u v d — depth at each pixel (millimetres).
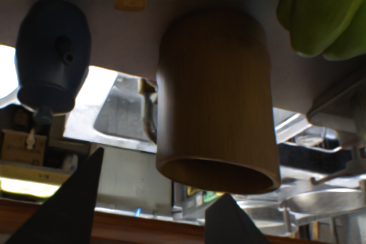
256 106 269
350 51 242
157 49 349
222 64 277
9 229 293
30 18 289
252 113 265
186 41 296
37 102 283
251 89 273
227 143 252
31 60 277
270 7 293
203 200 1773
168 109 291
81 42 291
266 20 306
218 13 294
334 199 1531
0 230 299
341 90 360
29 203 300
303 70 363
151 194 2047
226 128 257
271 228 1971
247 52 284
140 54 357
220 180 335
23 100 288
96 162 89
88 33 303
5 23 330
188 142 263
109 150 2068
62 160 1886
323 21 226
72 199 75
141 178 2063
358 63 348
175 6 299
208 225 109
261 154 255
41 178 1675
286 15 248
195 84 278
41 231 65
